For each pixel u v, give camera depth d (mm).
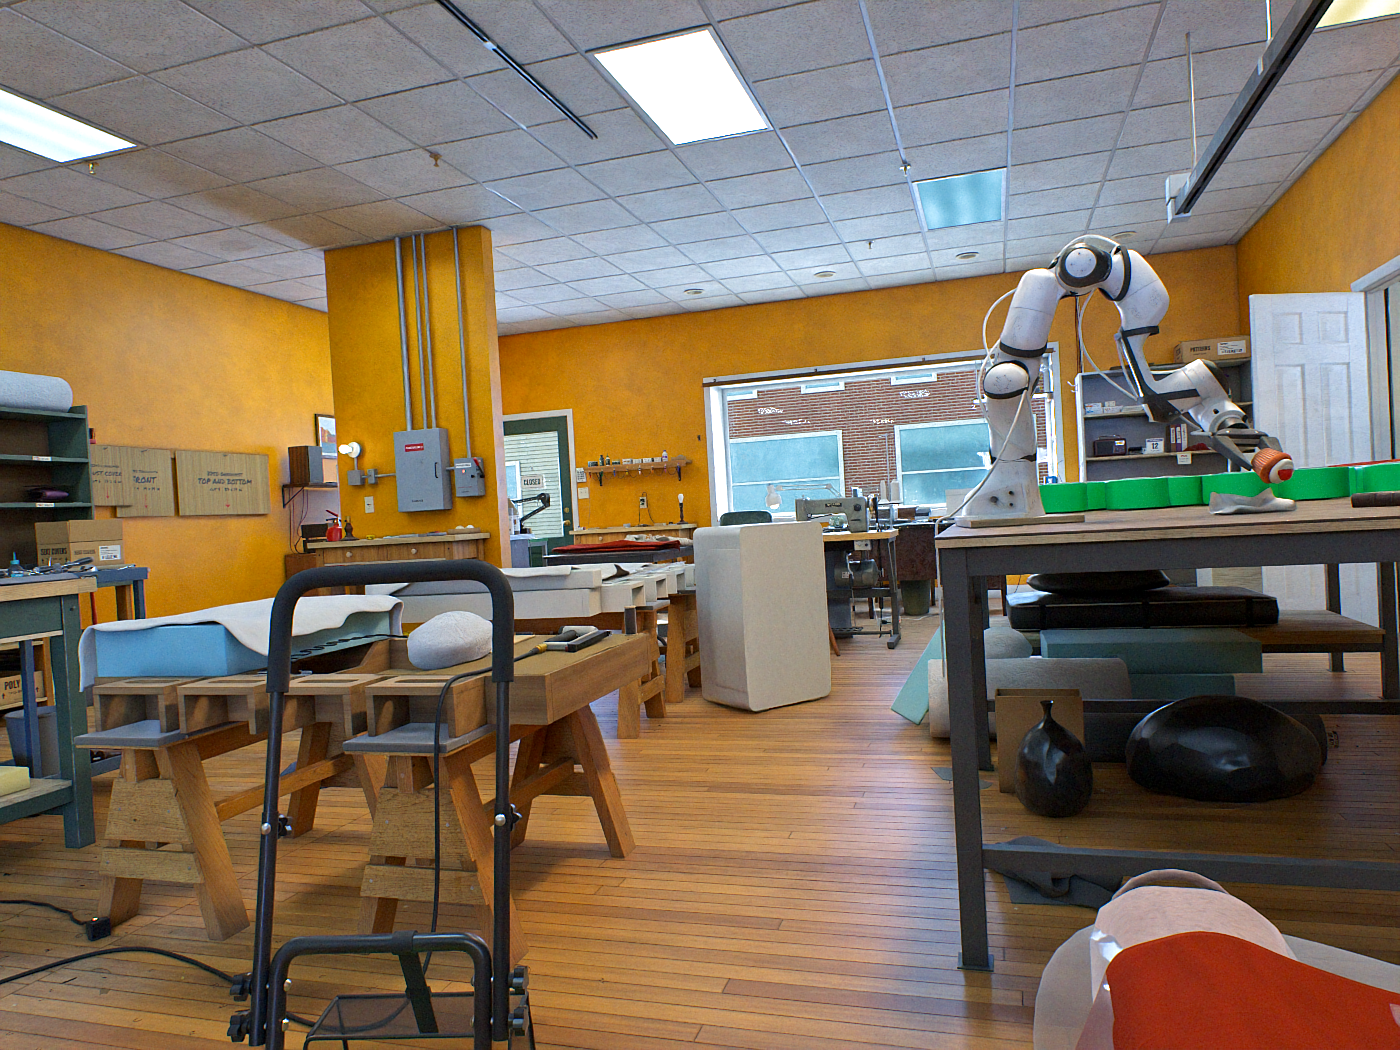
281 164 5284
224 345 7623
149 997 1996
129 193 5585
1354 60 4749
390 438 6812
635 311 9569
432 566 1253
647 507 9927
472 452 6618
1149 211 7137
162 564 6953
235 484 7619
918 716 4026
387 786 2100
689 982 1926
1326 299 5530
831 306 9313
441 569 1251
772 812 2979
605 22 3972
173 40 3918
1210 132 5606
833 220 6907
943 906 2217
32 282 6110
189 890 2599
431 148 5182
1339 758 3203
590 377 10101
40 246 6174
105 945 2270
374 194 5835
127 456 6660
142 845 2407
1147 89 4956
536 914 2305
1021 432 2399
